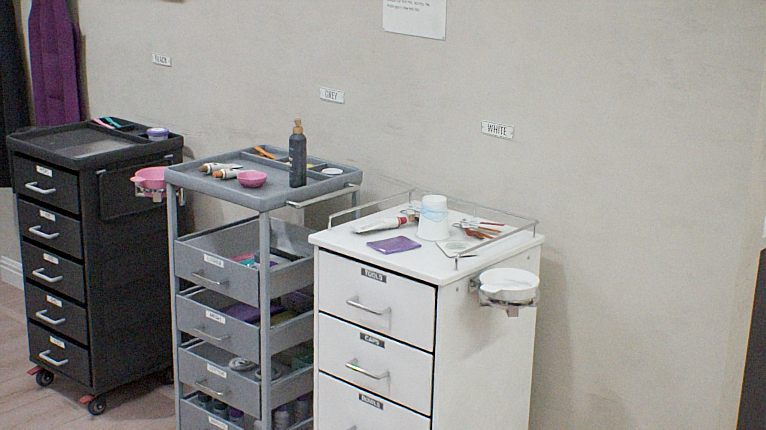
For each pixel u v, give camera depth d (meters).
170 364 3.643
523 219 2.755
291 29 3.147
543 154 2.672
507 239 2.600
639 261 2.562
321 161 3.061
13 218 4.424
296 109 3.207
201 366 3.037
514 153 2.728
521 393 2.735
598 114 2.547
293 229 3.184
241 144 3.403
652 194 2.501
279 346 2.925
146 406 3.562
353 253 2.510
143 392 3.653
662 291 2.540
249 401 2.928
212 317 2.953
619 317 2.632
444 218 2.581
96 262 3.320
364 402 2.610
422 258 2.465
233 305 3.174
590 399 2.742
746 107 2.310
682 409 2.575
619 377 2.671
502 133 2.735
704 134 2.385
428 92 2.866
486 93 2.744
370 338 2.547
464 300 2.445
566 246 2.687
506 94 2.705
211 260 2.901
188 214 3.659
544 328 2.788
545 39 2.596
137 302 3.474
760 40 2.259
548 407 2.836
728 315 2.443
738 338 2.506
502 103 2.718
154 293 3.519
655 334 2.577
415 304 2.429
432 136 2.890
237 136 3.407
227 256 3.145
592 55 2.523
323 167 3.039
